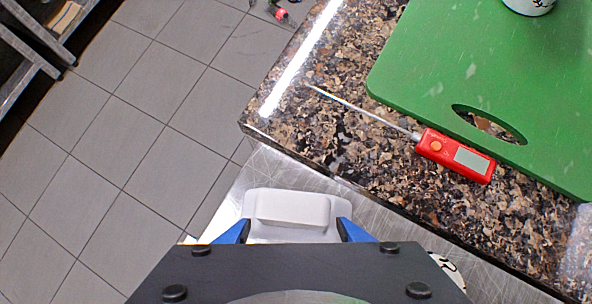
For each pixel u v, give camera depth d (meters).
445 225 0.305
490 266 0.273
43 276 1.175
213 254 0.099
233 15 1.452
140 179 1.259
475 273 0.272
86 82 1.412
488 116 0.327
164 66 1.401
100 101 1.376
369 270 0.088
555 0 0.325
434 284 0.079
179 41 1.433
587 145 0.304
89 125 1.349
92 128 1.341
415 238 0.284
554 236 0.293
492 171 0.302
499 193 0.309
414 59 0.345
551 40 0.341
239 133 1.283
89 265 1.176
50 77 1.439
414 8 0.365
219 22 1.446
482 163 0.305
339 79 0.357
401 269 0.088
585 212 0.296
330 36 0.374
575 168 0.299
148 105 1.351
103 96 1.382
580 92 0.321
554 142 0.308
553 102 0.320
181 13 1.479
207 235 0.299
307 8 1.433
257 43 1.398
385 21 0.375
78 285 1.156
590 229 0.291
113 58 1.437
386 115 0.341
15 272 1.187
